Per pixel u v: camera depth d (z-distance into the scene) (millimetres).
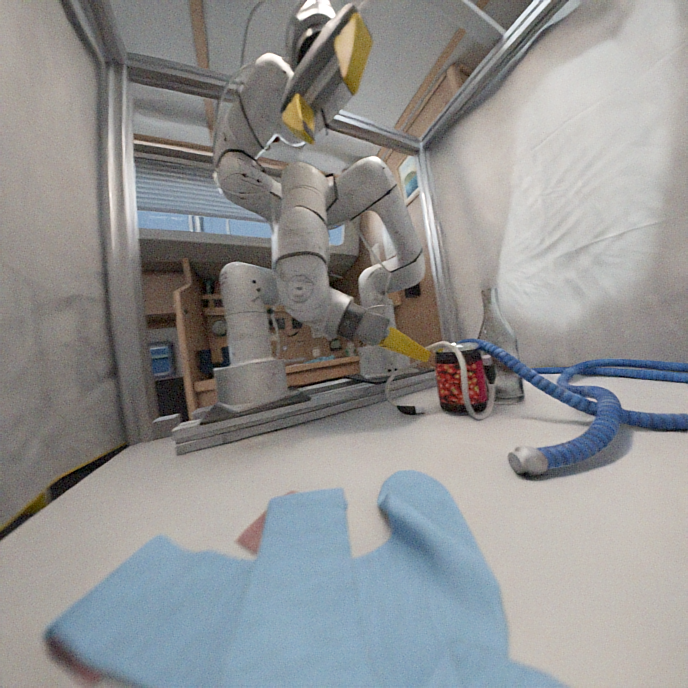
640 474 145
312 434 322
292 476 217
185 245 1113
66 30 289
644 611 74
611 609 78
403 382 476
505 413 297
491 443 225
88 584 117
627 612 76
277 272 292
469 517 138
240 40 595
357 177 356
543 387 251
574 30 375
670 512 112
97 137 381
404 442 257
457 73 723
